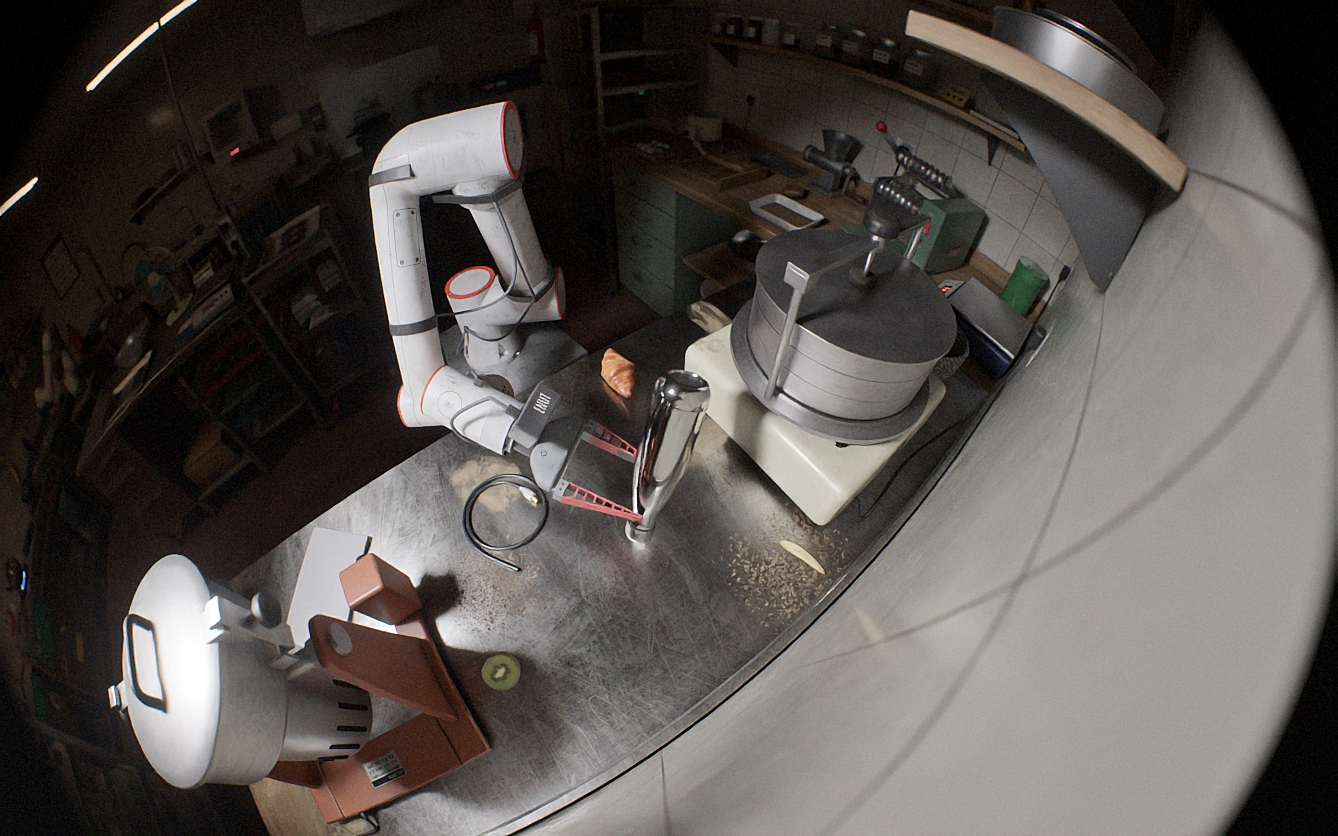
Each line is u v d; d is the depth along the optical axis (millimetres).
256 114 1683
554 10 2044
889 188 1077
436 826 385
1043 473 161
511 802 424
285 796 349
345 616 550
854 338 480
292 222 1463
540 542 655
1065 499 114
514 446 571
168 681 146
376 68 2169
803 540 653
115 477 864
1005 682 71
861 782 86
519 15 2348
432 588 603
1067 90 115
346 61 1949
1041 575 95
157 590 191
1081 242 225
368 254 2815
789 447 604
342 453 1743
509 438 557
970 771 53
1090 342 208
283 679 255
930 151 1070
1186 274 70
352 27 1748
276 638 247
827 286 537
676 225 1592
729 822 119
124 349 943
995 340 804
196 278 1099
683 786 214
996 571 135
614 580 621
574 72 2480
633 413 798
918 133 1063
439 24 2197
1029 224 911
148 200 1248
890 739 97
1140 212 155
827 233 627
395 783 396
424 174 466
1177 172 74
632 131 2039
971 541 203
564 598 604
